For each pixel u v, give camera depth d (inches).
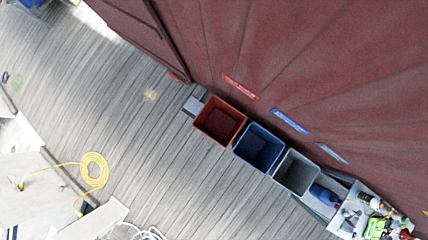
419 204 29.21
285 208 75.95
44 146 77.81
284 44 18.92
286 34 17.16
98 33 83.20
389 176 29.91
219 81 53.52
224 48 29.93
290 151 62.30
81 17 84.34
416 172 20.54
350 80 16.55
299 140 56.79
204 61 44.06
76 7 85.08
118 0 31.04
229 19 20.90
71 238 42.66
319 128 35.19
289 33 16.72
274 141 64.76
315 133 39.75
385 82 13.12
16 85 81.46
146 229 75.22
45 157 76.54
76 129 79.07
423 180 20.50
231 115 73.31
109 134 78.85
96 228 53.97
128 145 78.44
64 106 80.07
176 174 77.40
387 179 32.06
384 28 9.23
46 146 78.35
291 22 15.13
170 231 75.20
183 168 77.61
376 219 43.26
